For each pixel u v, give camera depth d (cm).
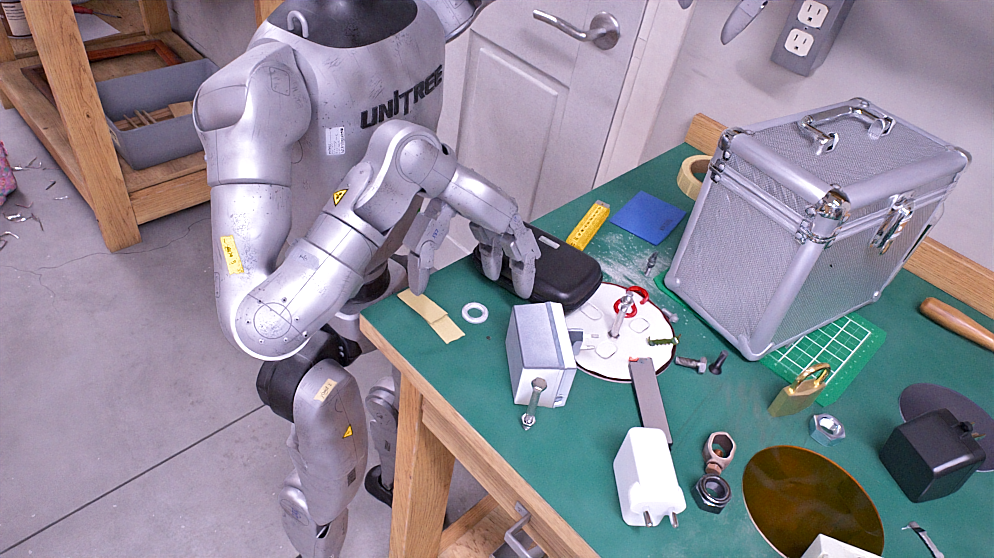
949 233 87.7
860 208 61.1
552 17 113.5
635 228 88.7
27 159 214.8
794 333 73.4
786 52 88.7
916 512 62.4
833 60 89.6
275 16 60.4
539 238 78.2
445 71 150.5
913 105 84.8
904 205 64.4
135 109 209.1
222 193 53.2
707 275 73.8
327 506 97.5
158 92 211.3
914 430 60.9
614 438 63.9
